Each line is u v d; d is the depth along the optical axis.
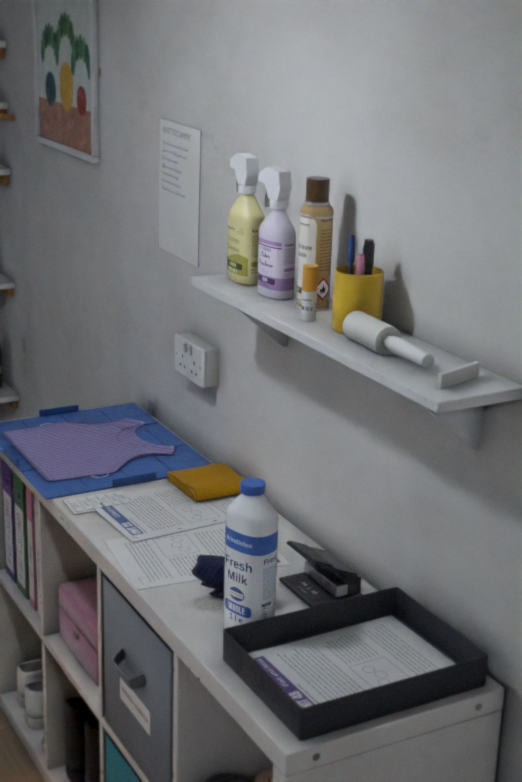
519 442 1.827
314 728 1.768
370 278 1.996
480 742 1.923
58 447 2.789
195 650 1.993
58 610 2.746
